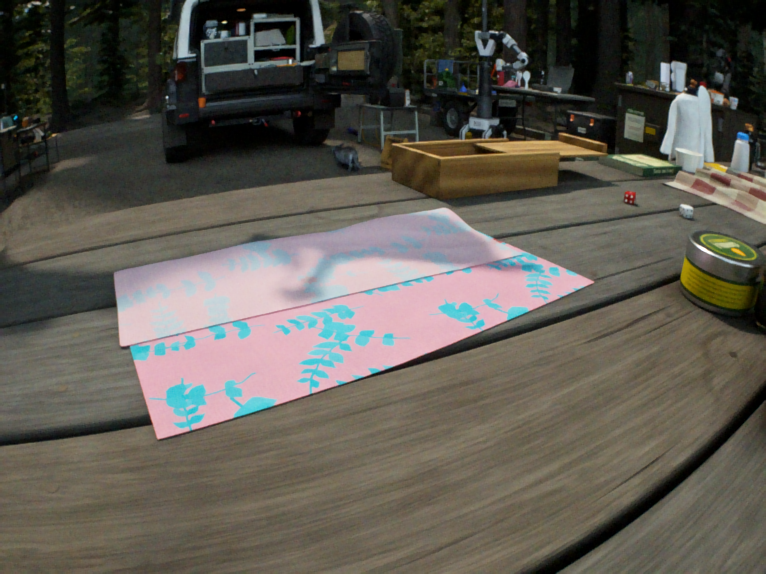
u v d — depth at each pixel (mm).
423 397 251
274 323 319
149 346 288
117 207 3396
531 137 6547
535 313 333
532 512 176
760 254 316
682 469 190
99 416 223
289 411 240
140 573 139
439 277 384
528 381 261
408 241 450
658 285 384
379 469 204
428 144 688
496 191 630
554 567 161
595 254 437
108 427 222
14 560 124
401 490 192
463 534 169
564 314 336
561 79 4801
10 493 158
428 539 167
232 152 5348
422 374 270
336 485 195
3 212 3596
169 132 4488
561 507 177
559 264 414
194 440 215
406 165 645
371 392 256
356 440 221
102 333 302
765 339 281
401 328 314
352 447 217
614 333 305
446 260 414
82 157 6200
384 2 10671
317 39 4537
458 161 585
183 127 4530
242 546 161
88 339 293
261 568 152
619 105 3582
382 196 608
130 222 534
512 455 209
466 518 176
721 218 581
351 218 526
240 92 4540
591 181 731
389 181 682
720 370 254
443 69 6615
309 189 644
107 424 221
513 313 331
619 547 151
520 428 226
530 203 591
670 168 843
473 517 177
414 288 367
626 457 199
